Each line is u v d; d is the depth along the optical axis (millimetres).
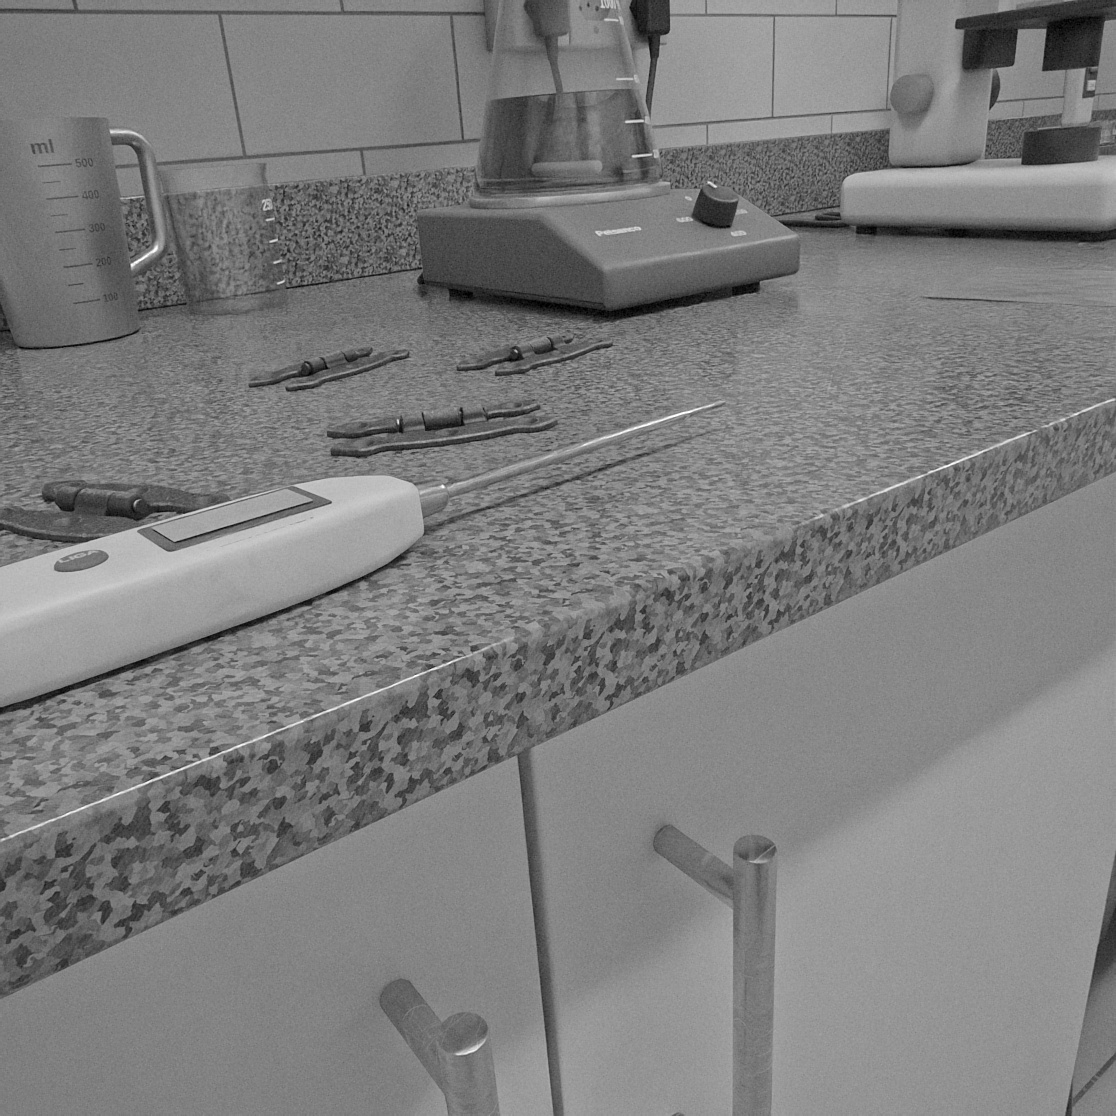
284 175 788
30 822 159
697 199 596
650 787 294
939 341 442
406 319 607
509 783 259
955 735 401
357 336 563
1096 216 698
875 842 386
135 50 702
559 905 285
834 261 713
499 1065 289
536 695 215
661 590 229
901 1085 467
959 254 700
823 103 1118
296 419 393
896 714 368
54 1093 206
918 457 296
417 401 407
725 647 249
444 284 674
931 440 310
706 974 341
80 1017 205
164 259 732
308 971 237
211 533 219
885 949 417
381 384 442
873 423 332
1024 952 514
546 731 220
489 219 607
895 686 362
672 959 326
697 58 996
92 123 574
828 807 358
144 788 168
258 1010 231
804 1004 388
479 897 264
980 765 422
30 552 275
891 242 794
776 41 1052
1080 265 615
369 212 815
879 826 384
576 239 550
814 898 370
